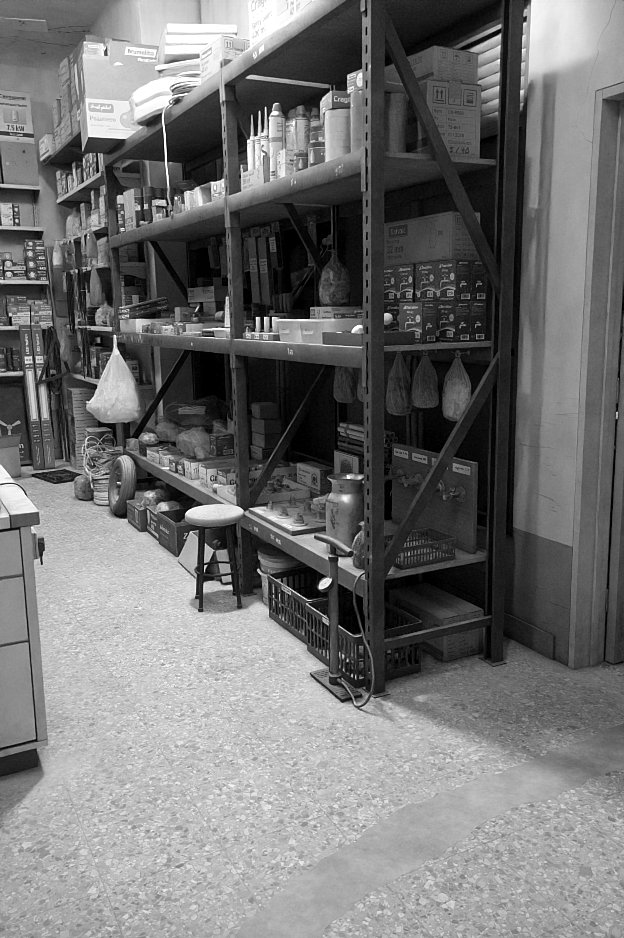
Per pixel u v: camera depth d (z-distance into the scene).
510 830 2.167
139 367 6.468
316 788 2.365
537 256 3.045
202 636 3.476
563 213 2.912
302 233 3.818
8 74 7.105
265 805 2.290
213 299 5.051
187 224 4.116
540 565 3.200
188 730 2.703
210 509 3.793
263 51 3.155
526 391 3.169
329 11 2.696
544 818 2.216
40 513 5.682
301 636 3.397
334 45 3.195
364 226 2.643
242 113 3.597
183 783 2.404
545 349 3.055
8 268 7.084
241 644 3.385
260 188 3.306
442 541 3.047
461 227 2.935
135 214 4.965
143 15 5.539
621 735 2.631
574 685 2.976
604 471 2.989
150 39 5.583
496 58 3.214
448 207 3.577
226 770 2.466
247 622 3.621
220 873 2.023
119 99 4.874
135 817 2.251
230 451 4.868
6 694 2.399
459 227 2.931
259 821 2.220
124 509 5.445
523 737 2.625
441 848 2.099
